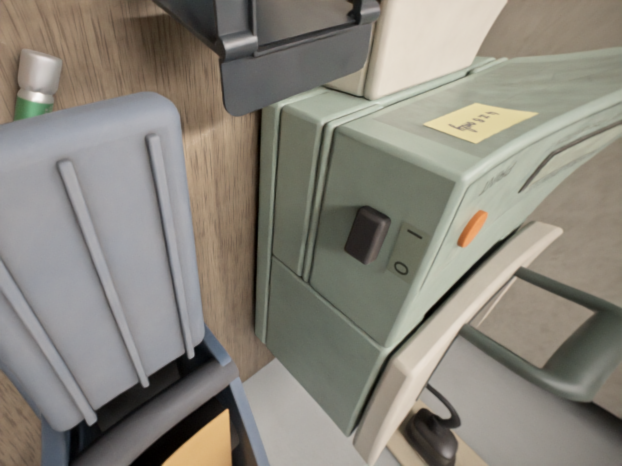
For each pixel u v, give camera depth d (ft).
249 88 0.337
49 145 0.231
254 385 1.313
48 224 0.255
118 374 0.391
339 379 0.744
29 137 0.227
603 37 0.903
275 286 0.832
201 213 0.696
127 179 0.279
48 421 0.372
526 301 1.194
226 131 0.634
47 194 0.244
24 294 0.269
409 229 0.458
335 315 0.671
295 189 0.631
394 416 0.647
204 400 0.445
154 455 0.501
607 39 0.902
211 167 0.653
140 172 0.283
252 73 0.330
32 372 0.313
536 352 1.254
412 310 0.541
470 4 0.625
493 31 0.995
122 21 0.438
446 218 0.412
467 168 0.391
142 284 0.346
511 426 1.242
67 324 0.311
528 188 0.653
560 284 0.751
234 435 0.536
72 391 0.345
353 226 0.508
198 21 0.333
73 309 0.307
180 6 0.351
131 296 0.345
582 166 0.976
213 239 0.759
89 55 0.434
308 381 0.871
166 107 0.277
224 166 0.673
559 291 0.749
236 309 0.966
